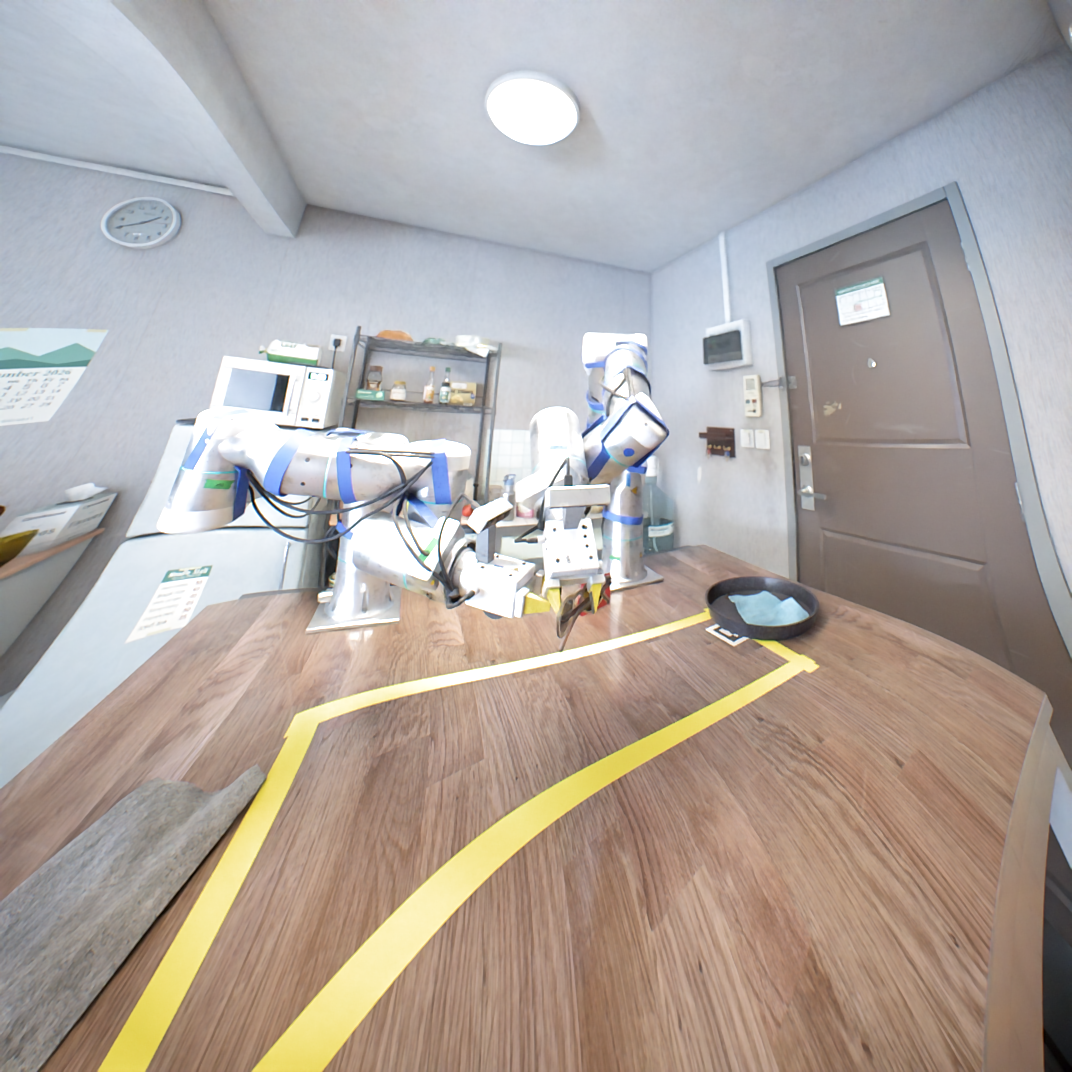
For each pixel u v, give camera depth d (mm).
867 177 1469
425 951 300
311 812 374
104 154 1408
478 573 476
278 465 500
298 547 1086
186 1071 287
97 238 1399
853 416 1347
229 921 327
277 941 315
